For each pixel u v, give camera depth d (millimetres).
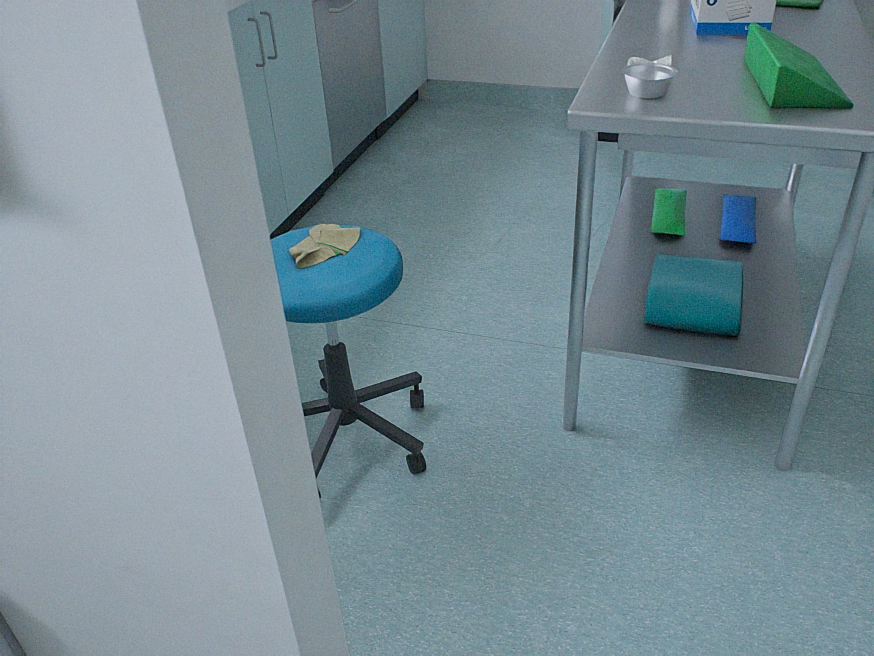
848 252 1548
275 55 2559
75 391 758
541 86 3916
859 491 1830
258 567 833
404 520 1821
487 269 2716
